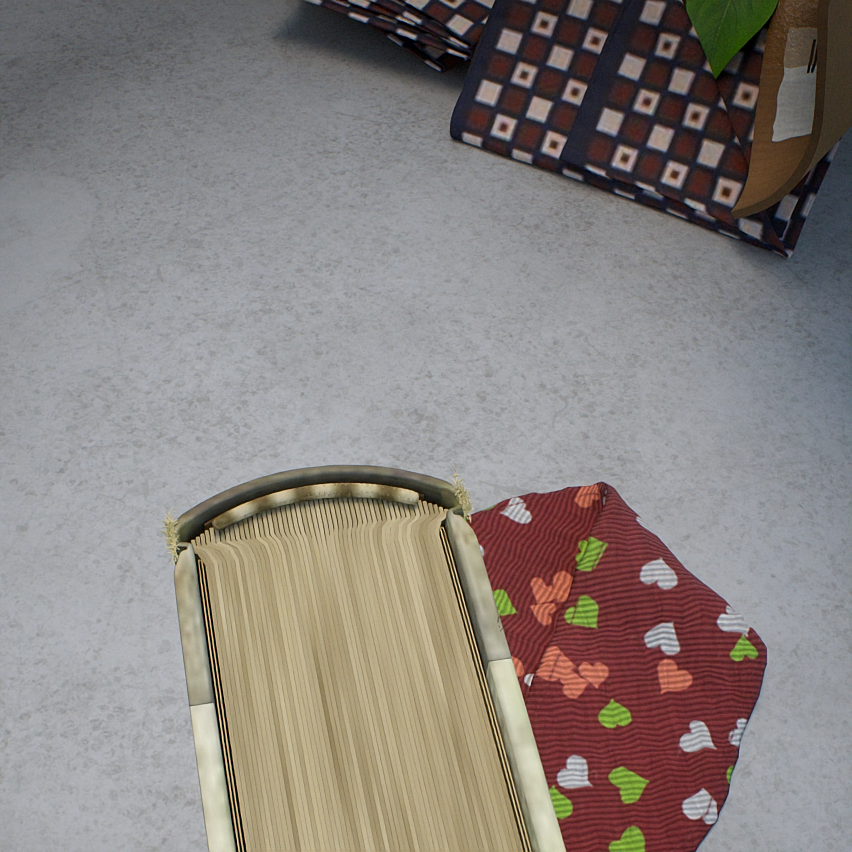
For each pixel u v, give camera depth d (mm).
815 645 402
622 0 495
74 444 432
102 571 404
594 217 509
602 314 478
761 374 465
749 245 506
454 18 530
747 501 432
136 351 456
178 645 391
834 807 372
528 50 511
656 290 487
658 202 509
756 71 488
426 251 492
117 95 543
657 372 463
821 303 489
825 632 405
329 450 435
